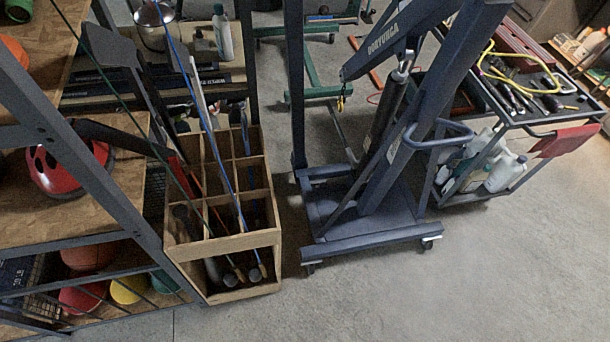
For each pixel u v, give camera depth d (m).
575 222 2.015
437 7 0.846
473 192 1.902
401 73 1.141
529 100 1.388
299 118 1.489
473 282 1.748
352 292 1.676
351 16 3.141
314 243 1.629
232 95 1.180
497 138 1.344
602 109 1.355
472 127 2.461
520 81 1.464
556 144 1.311
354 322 1.591
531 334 1.610
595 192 2.165
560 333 1.622
